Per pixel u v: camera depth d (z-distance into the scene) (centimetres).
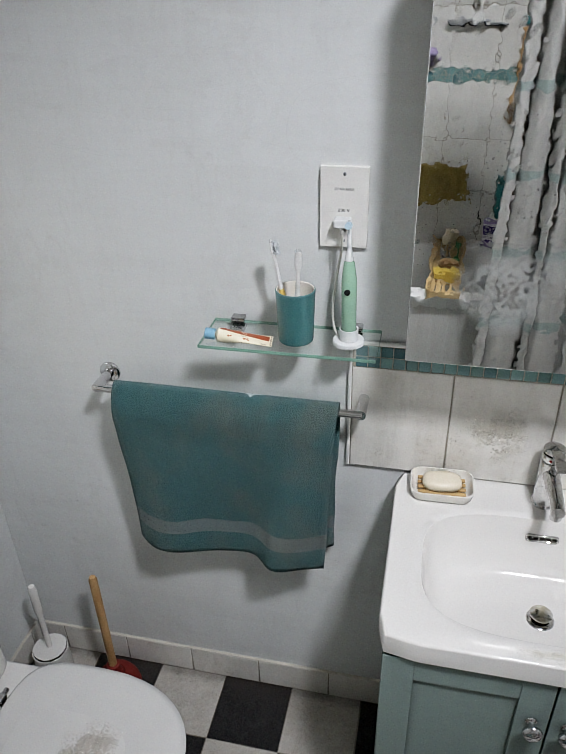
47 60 121.6
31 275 146.0
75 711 147.3
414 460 147.9
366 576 170.7
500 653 110.7
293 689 199.7
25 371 160.3
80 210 135.5
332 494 155.3
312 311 126.4
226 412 141.2
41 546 192.6
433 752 129.9
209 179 126.4
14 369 160.7
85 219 136.3
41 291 147.6
